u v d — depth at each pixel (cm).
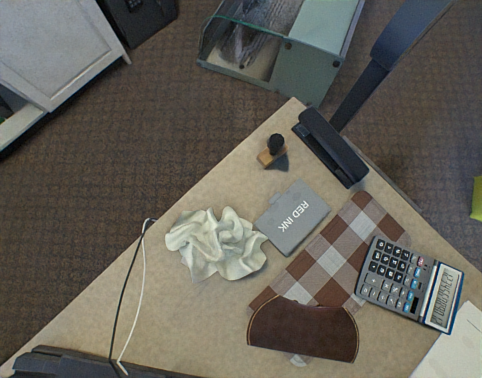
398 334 37.9
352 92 62.2
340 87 133.4
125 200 120.6
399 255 38.5
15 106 119.7
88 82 132.2
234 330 38.5
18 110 119.1
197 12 146.4
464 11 145.5
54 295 110.6
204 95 132.7
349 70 136.0
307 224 40.4
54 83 110.4
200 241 38.3
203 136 127.4
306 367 37.0
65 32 97.9
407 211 42.4
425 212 117.8
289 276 39.9
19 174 124.2
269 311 36.0
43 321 108.0
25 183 123.1
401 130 127.7
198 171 123.4
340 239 41.1
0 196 121.6
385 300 37.4
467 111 130.2
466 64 137.1
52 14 90.4
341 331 35.0
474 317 38.1
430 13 33.0
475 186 117.8
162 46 140.7
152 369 36.4
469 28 142.7
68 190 122.0
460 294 37.2
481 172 122.1
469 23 143.5
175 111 130.7
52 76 107.3
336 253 40.6
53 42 97.4
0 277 112.6
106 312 39.1
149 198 120.7
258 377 36.8
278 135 38.3
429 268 38.1
